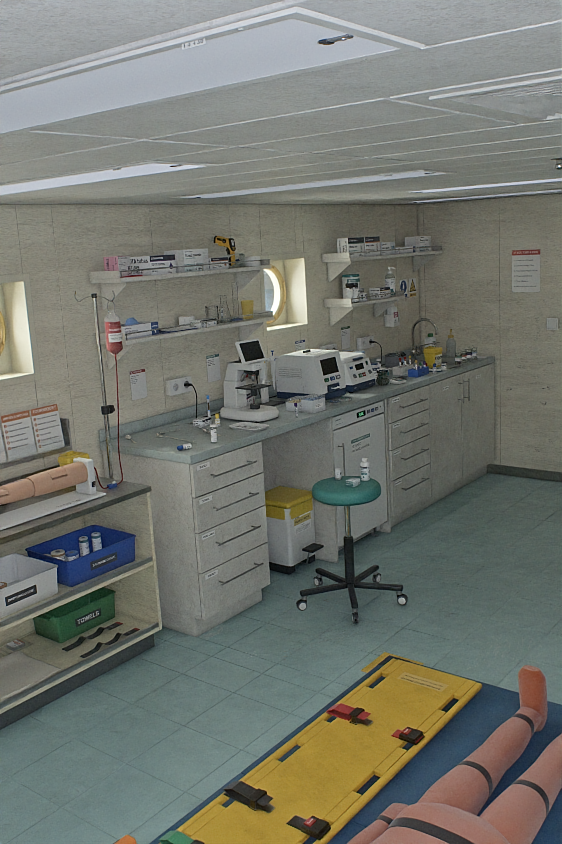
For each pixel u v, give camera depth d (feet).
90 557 11.999
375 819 8.681
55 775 9.884
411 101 4.907
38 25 2.840
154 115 4.920
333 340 18.729
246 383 16.510
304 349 17.894
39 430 12.653
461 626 13.095
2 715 10.906
